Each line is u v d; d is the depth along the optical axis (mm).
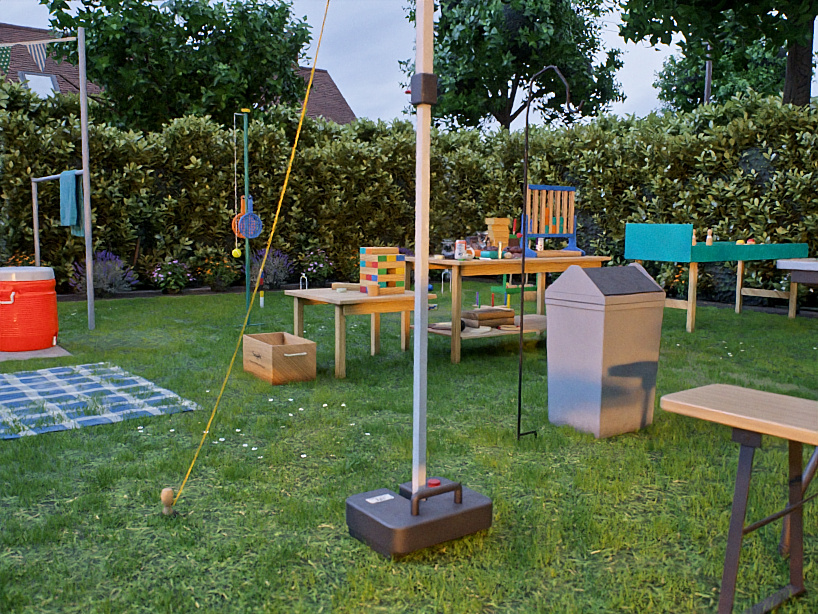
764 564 1849
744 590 1716
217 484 2361
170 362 4344
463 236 11481
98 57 10801
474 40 21938
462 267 4306
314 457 2640
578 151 9467
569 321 2966
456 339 4355
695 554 1900
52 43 11696
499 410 3326
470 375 4073
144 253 8626
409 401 3473
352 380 3913
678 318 6523
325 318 6354
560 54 20602
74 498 2231
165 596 1659
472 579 1752
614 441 2874
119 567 1794
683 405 1596
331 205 9723
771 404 1587
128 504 2189
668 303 5876
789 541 1879
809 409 1548
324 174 9693
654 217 8768
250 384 3720
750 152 7706
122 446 2742
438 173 10882
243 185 9158
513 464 2588
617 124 16565
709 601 1664
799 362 4513
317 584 1719
